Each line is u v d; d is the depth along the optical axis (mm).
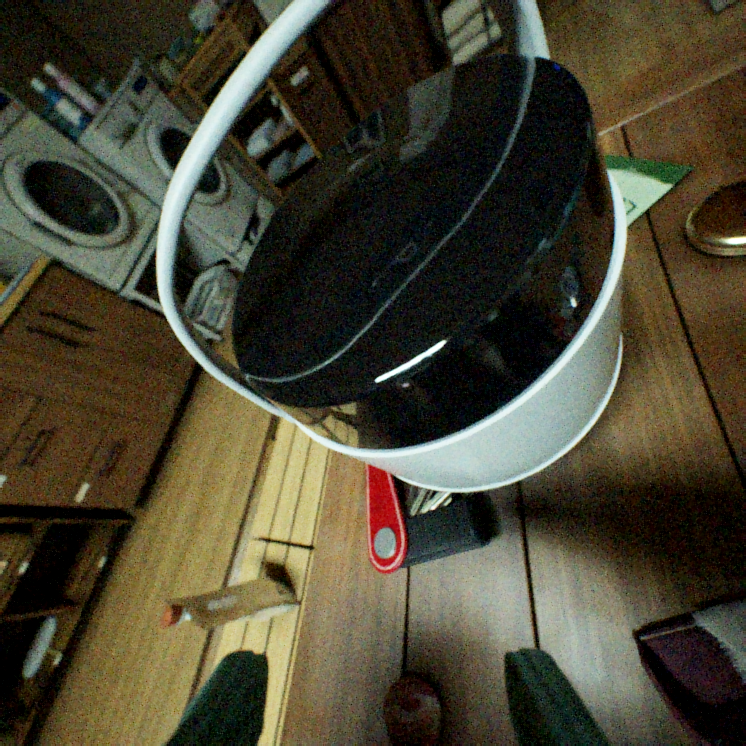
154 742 1146
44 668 1519
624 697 152
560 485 194
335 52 1809
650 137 261
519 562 190
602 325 103
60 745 1377
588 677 160
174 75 2172
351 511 263
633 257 228
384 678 204
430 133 121
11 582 1432
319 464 695
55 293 1589
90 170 1742
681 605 154
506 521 202
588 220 85
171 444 1949
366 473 257
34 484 1451
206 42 1863
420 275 93
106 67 2331
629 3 1382
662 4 1285
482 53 1814
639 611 160
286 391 105
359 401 91
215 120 86
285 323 123
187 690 1159
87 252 1708
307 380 102
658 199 237
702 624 141
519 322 82
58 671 1531
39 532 1506
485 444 113
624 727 149
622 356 206
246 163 2479
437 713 177
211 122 87
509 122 99
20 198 1514
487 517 208
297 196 168
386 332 91
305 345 110
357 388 89
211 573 1327
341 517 266
